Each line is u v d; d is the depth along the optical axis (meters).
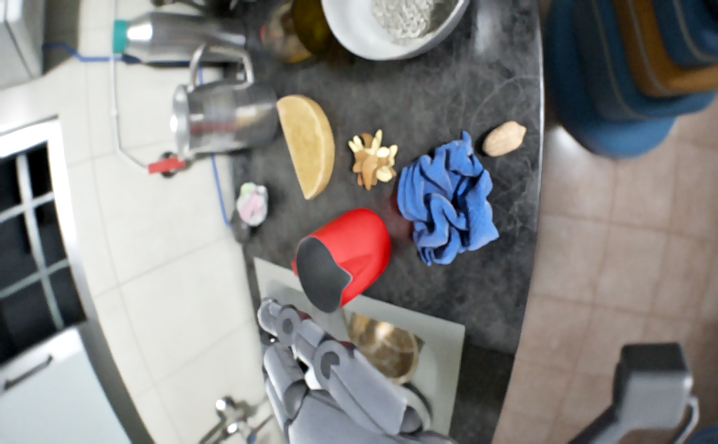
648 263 0.619
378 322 0.665
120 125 0.340
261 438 0.687
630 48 0.290
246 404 0.638
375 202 0.352
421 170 0.287
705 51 0.110
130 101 0.349
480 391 0.319
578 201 0.780
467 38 0.233
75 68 0.244
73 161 0.272
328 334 0.142
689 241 0.473
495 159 0.250
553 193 0.836
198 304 0.515
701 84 0.160
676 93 0.215
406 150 0.308
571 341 0.882
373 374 0.123
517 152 0.234
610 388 0.774
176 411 0.461
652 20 0.202
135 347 0.389
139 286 0.398
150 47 0.293
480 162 0.260
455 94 0.258
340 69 0.333
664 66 0.211
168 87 0.409
